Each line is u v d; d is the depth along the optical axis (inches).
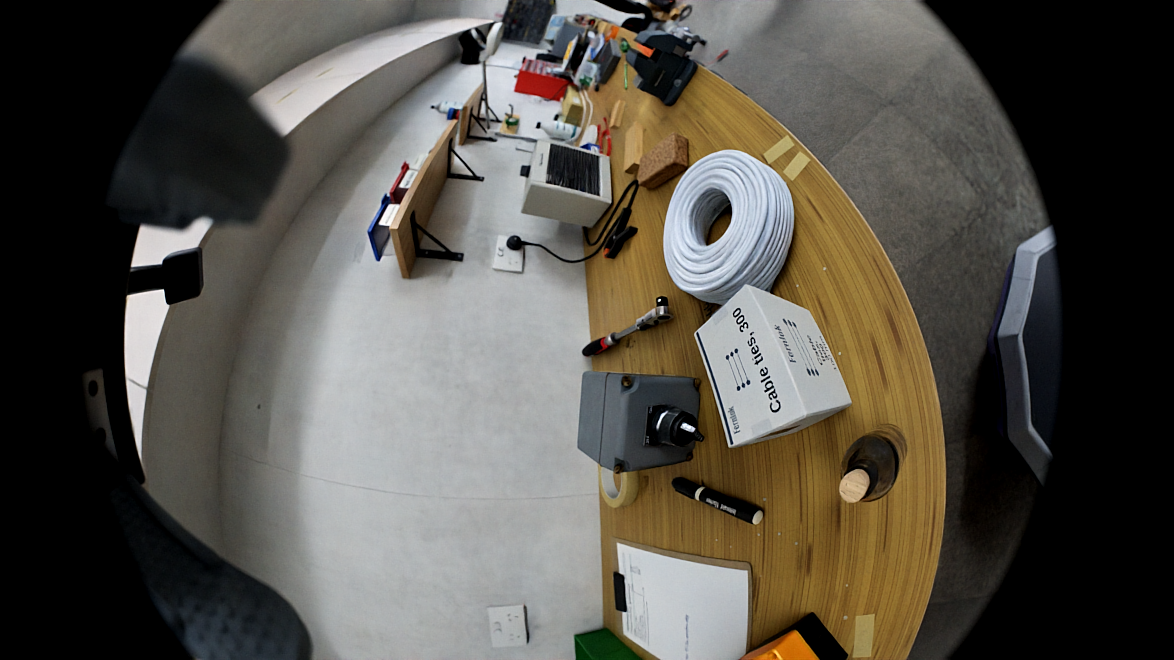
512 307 25.04
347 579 11.54
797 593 4.98
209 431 8.95
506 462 19.93
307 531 11.79
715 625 7.32
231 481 9.57
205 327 9.16
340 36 24.16
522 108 41.78
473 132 34.00
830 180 5.89
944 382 10.53
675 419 10.13
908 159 10.91
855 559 3.71
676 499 12.66
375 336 19.78
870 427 4.80
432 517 16.41
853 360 5.69
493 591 15.36
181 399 6.09
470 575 15.42
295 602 8.01
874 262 4.88
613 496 17.63
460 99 37.83
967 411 7.07
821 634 3.00
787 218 7.14
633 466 10.61
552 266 28.30
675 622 9.54
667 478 13.69
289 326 16.77
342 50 21.34
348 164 24.65
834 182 5.75
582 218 25.80
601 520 19.99
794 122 26.23
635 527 15.53
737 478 9.43
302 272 18.67
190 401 7.12
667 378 11.58
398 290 21.86
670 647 8.94
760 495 8.16
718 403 6.70
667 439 10.22
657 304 15.12
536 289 26.60
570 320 26.55
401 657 9.67
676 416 10.23
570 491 20.59
